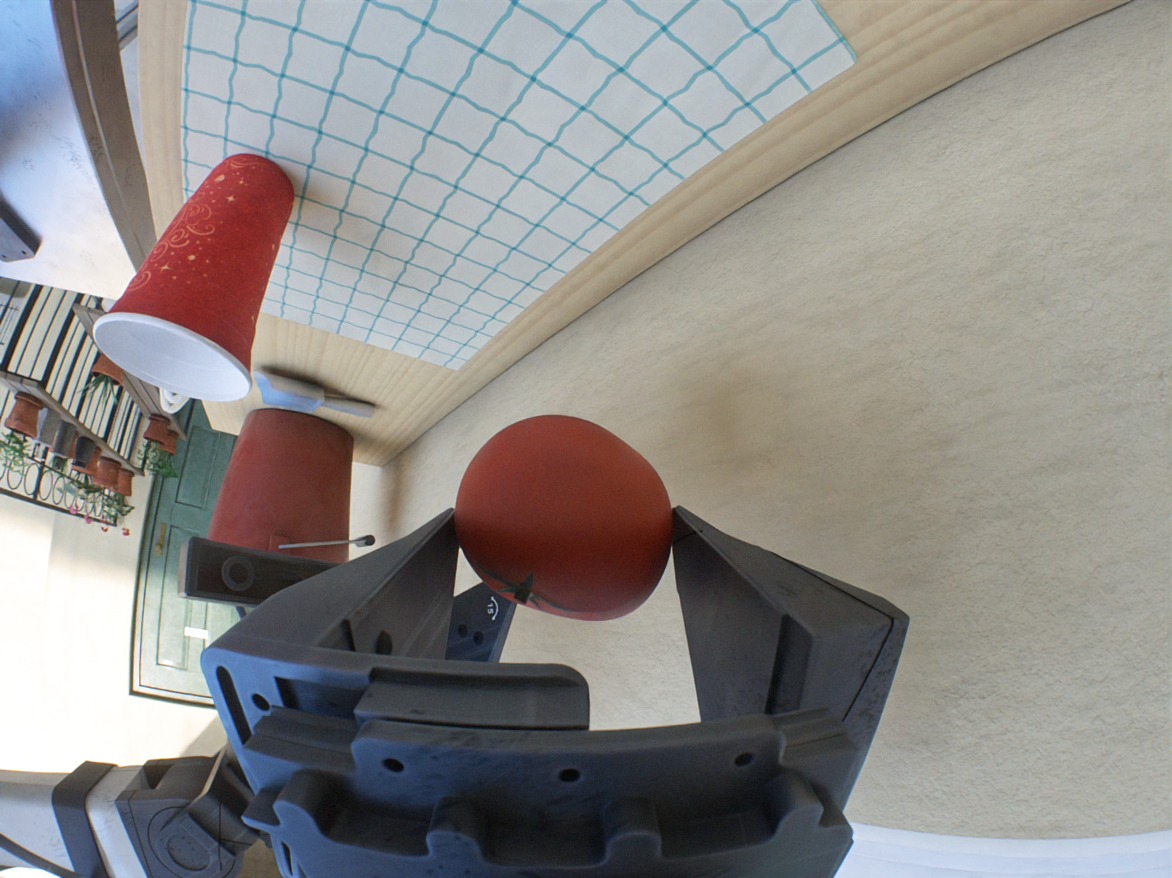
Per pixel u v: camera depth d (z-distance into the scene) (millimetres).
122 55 527
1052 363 93
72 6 72
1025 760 71
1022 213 102
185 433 2136
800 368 172
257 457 469
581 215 226
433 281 280
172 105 129
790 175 188
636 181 202
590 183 204
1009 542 97
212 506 2535
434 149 183
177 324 126
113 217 204
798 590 76
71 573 1724
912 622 115
